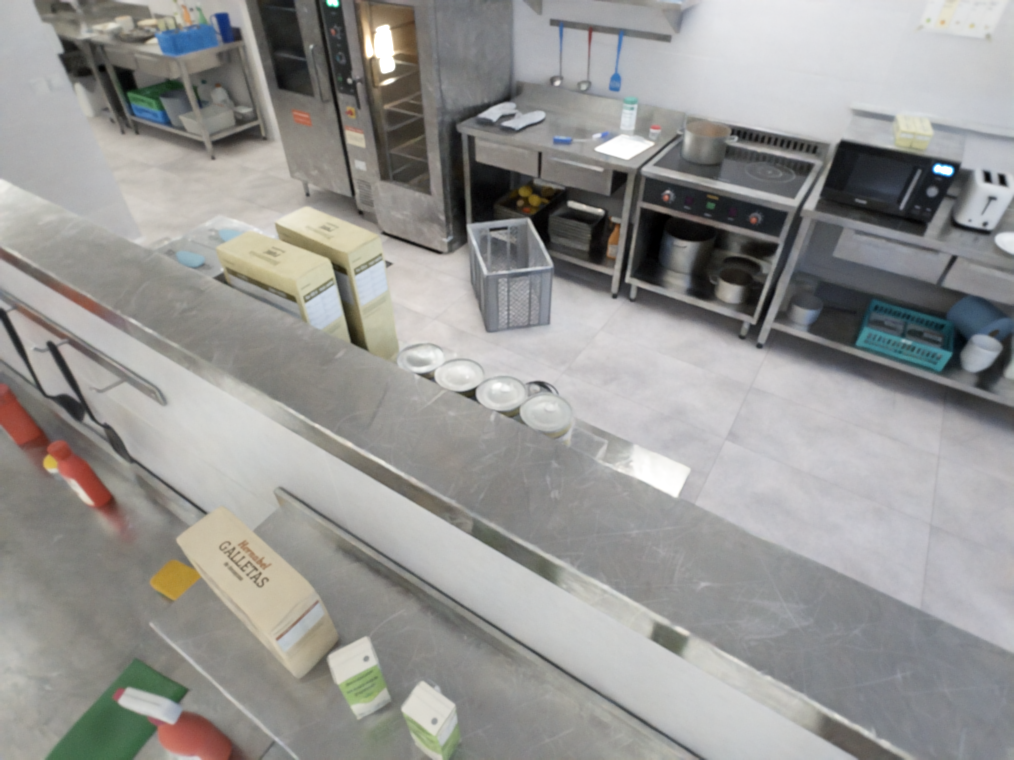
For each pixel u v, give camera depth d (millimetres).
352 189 4279
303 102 3999
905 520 2443
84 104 6095
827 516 2459
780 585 518
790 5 2862
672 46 3266
